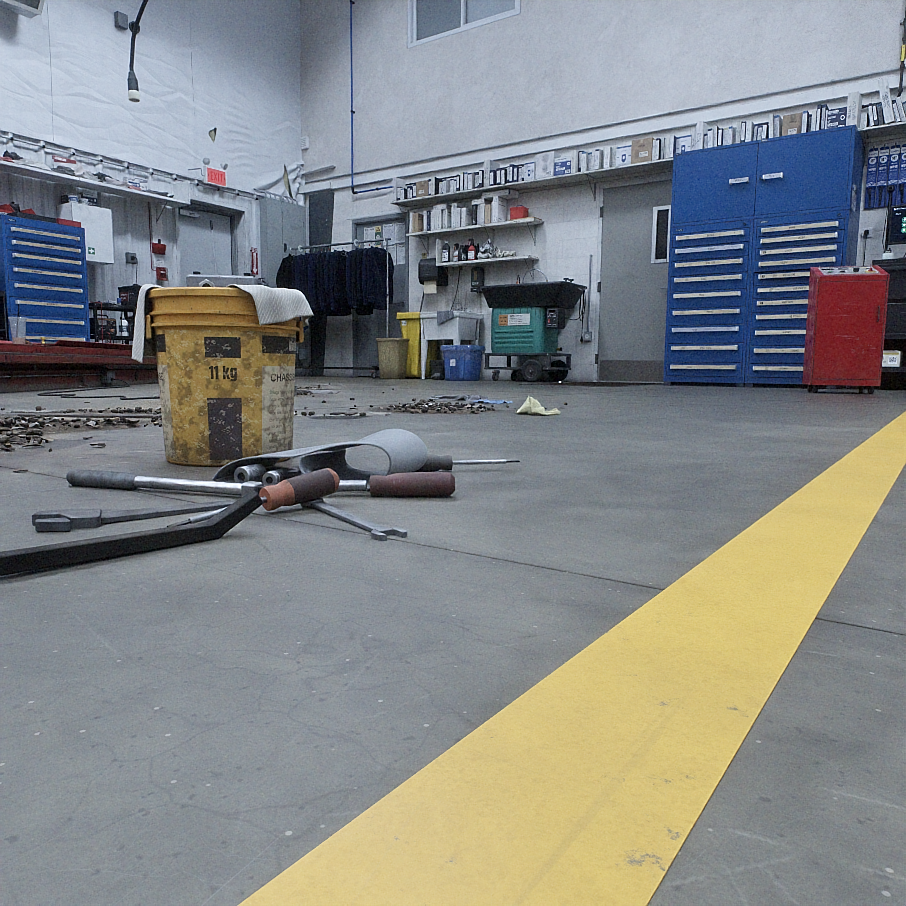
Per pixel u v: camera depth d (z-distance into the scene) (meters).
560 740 0.313
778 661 0.400
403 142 9.456
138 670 0.382
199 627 0.445
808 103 6.748
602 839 0.248
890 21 6.342
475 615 0.472
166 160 8.769
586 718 0.333
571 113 8.101
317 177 10.378
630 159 7.516
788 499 0.902
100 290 8.043
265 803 0.267
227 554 0.616
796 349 6.346
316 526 0.727
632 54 7.651
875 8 6.396
